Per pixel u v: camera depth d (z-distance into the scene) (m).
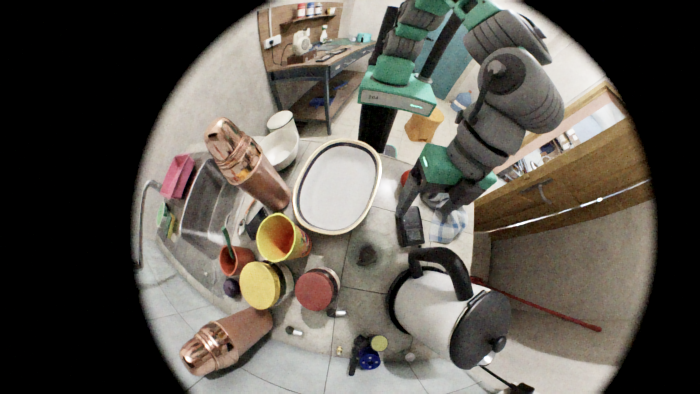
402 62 0.292
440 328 0.165
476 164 0.137
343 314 0.299
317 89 1.158
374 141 0.975
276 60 0.393
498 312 0.153
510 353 0.317
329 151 0.336
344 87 1.246
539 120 0.063
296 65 0.474
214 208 0.357
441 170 0.151
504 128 0.093
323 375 0.195
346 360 0.277
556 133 0.740
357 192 0.361
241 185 0.157
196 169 0.205
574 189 0.362
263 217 0.252
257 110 0.631
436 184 0.177
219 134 0.069
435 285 0.244
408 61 0.290
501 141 0.103
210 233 0.338
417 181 0.196
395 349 0.323
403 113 1.657
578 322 0.273
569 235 0.658
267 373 0.125
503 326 0.152
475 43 0.051
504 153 0.119
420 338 0.208
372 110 0.694
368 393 0.176
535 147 1.092
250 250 0.266
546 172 0.298
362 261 0.337
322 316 0.298
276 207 0.285
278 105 0.822
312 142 0.365
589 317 0.284
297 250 0.228
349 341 0.300
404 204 0.239
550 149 3.167
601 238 0.343
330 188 0.345
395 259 0.369
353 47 0.675
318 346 0.276
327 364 0.238
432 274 0.303
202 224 0.292
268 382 0.105
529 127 0.084
